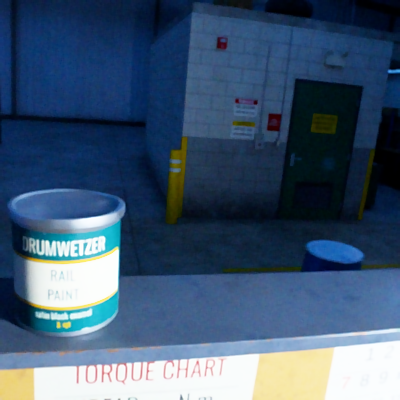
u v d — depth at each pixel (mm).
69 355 366
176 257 4708
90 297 386
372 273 598
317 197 6617
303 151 6321
